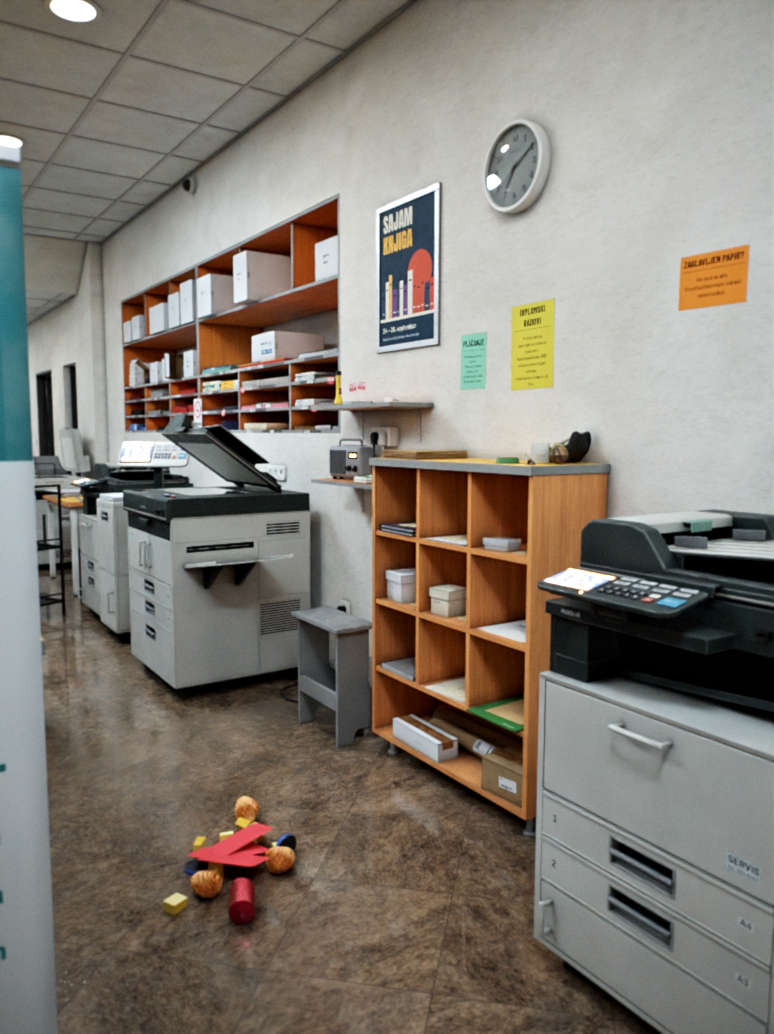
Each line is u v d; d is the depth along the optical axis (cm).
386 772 298.3
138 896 218.2
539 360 274.0
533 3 267.3
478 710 261.0
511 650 273.9
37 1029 129.5
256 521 387.0
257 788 284.6
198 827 256.4
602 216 248.0
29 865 126.3
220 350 551.3
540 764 184.0
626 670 177.3
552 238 266.0
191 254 544.3
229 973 187.2
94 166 522.4
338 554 398.1
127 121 446.6
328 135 383.7
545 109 265.4
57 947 196.5
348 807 270.3
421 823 259.4
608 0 241.5
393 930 203.5
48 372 917.0
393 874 229.4
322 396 443.4
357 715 324.9
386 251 346.9
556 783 180.0
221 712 361.7
